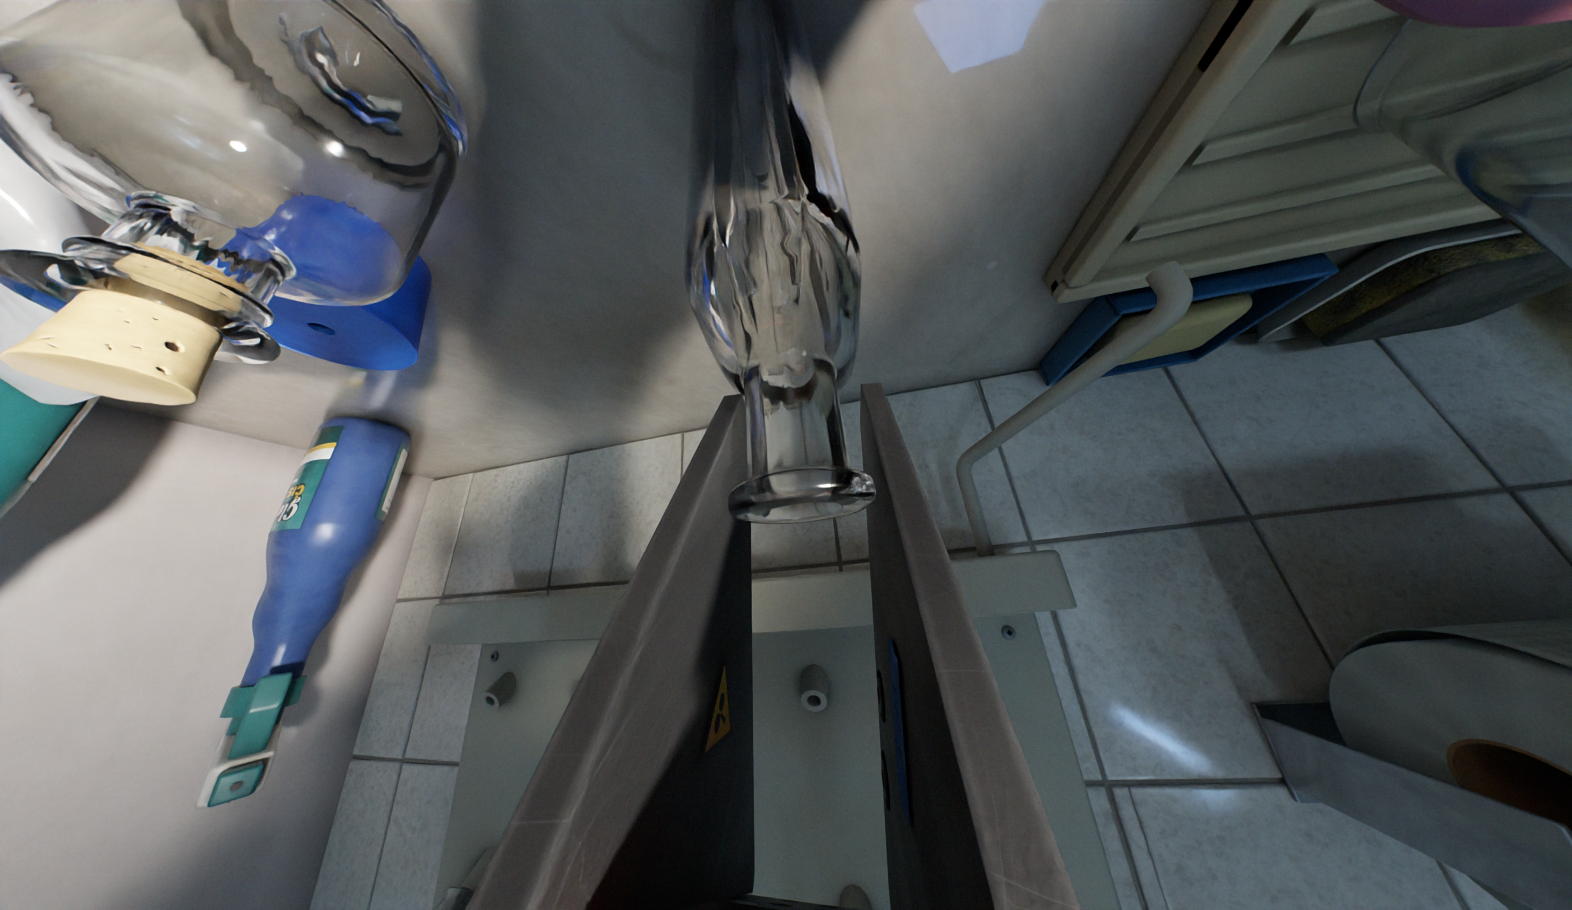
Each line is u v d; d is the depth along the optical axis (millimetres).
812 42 99
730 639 57
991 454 274
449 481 409
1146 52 105
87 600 209
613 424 324
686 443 346
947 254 175
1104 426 261
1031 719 202
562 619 244
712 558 51
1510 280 172
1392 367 228
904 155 130
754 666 248
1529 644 115
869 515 67
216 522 262
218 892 236
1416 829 131
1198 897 170
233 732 207
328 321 125
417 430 299
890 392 311
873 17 95
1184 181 133
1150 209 144
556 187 130
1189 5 96
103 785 205
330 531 238
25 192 87
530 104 106
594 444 363
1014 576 190
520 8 88
